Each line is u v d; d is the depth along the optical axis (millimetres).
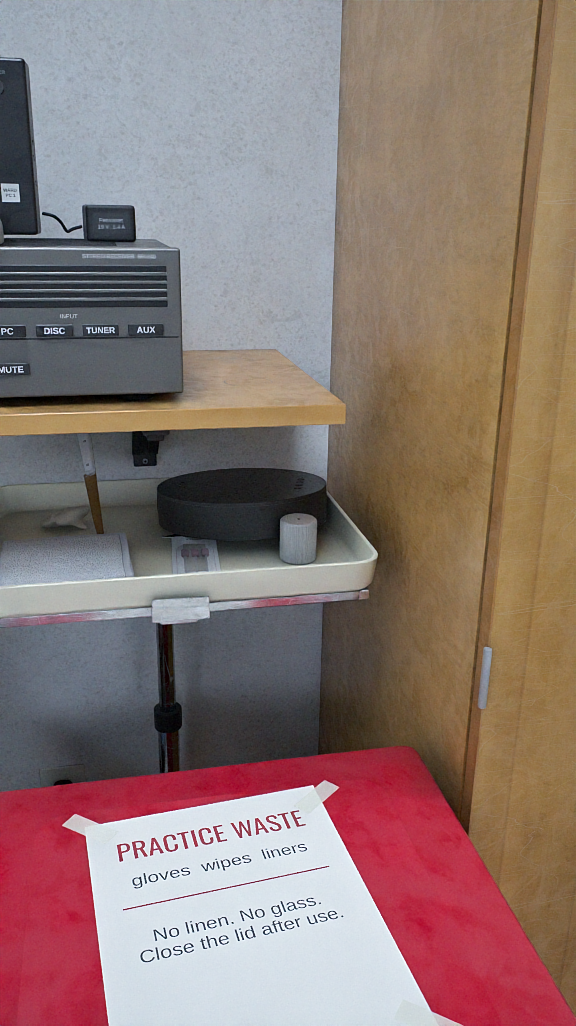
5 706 1311
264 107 1109
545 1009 607
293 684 1406
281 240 1168
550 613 770
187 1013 593
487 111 706
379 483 1044
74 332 823
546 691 799
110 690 1339
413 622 951
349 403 1152
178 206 1126
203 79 1083
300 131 1127
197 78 1081
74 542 1023
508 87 668
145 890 699
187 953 641
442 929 667
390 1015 594
